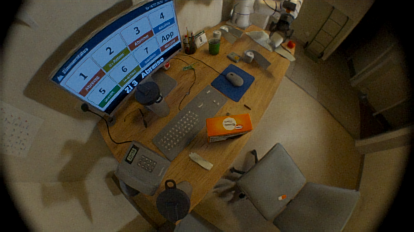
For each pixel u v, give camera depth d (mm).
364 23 1302
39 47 147
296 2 359
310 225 304
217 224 873
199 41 756
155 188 412
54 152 347
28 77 148
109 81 359
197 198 420
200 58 732
